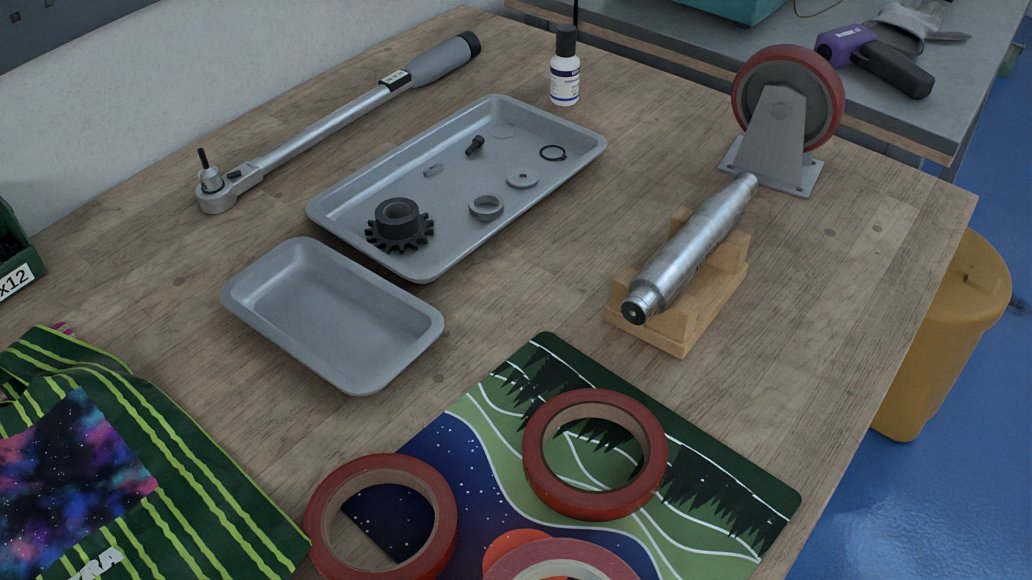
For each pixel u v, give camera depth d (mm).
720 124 894
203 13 832
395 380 612
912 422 1563
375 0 1039
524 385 605
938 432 1631
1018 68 2997
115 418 560
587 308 670
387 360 623
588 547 482
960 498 1503
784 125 761
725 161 830
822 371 615
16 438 532
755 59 746
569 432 572
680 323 605
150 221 767
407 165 820
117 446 547
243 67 914
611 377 611
